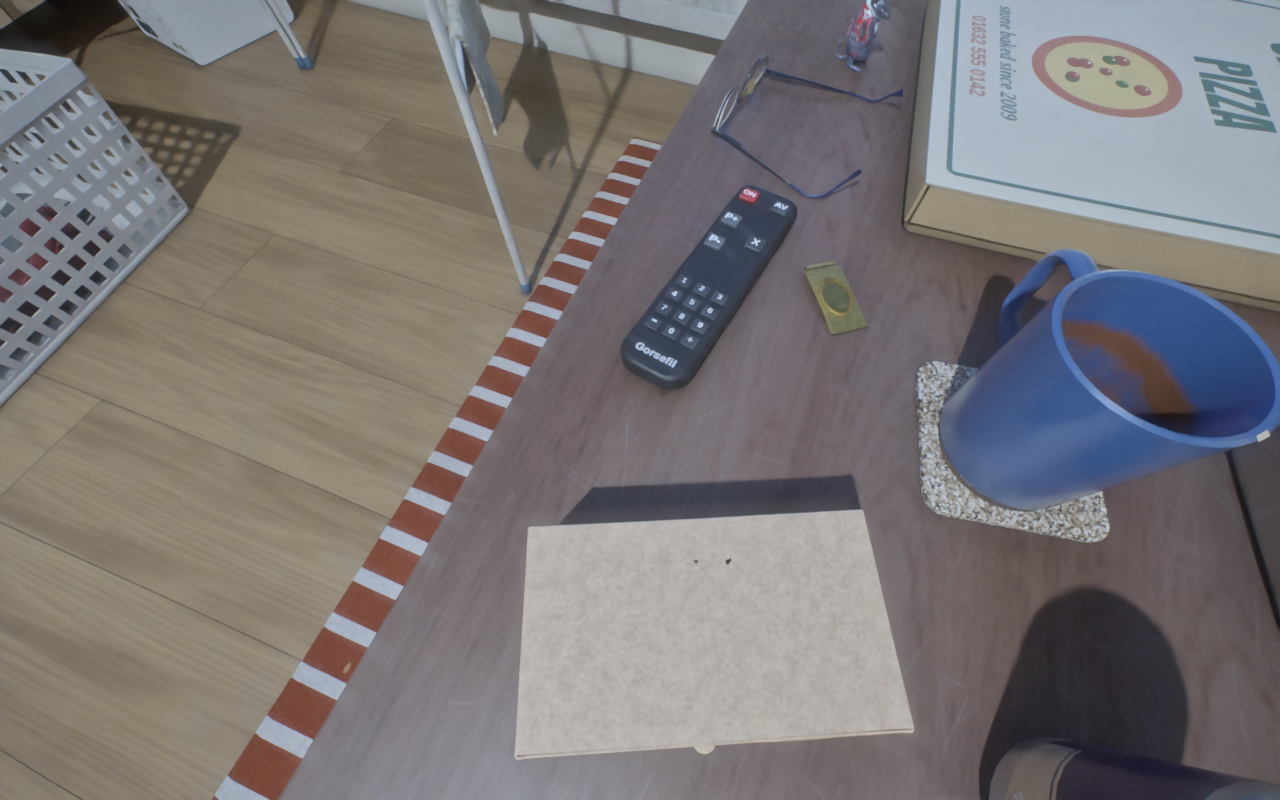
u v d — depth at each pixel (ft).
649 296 1.079
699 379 0.988
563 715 0.570
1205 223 1.004
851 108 1.399
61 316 2.674
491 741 0.711
